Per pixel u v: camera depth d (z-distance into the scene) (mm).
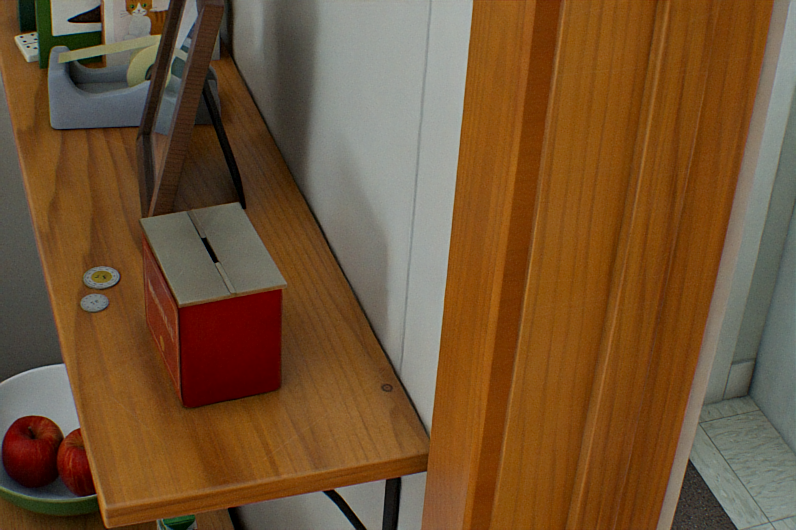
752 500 2769
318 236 1142
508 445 835
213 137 1258
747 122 756
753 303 2895
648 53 710
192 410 963
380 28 947
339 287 1088
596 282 785
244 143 1253
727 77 735
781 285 2858
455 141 843
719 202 782
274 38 1224
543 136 723
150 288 992
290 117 1207
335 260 1117
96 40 1347
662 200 752
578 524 880
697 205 778
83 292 1063
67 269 1085
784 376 2889
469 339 819
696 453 2876
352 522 1060
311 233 1145
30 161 1209
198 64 1025
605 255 776
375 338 1041
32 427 1632
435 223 896
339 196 1096
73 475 1595
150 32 1338
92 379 982
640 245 765
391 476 948
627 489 894
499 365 802
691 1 686
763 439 2921
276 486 919
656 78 707
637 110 728
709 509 2735
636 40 703
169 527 1483
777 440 2920
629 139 737
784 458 2875
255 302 935
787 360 2871
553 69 700
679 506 2738
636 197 746
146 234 971
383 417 970
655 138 727
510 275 767
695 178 766
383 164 981
